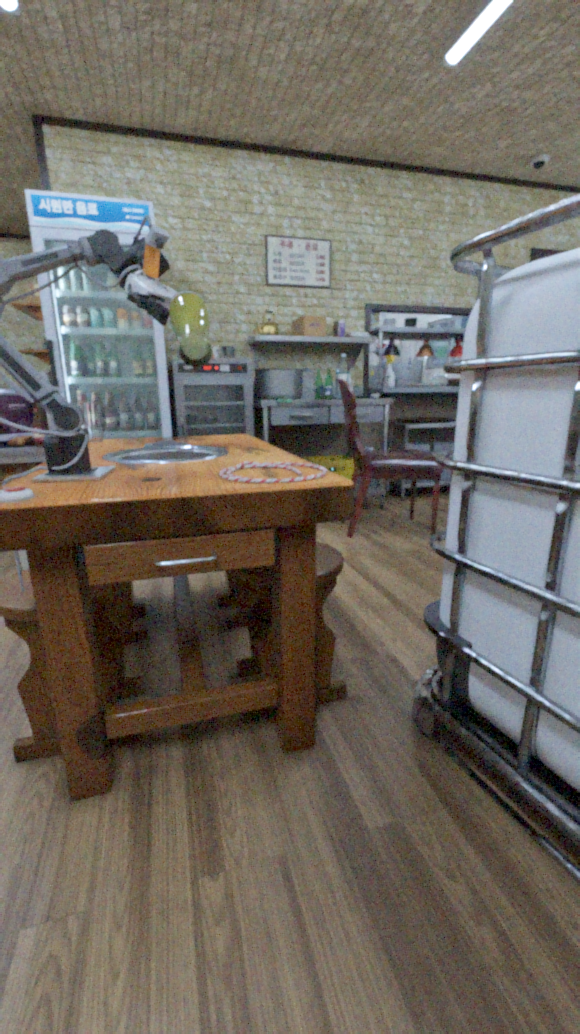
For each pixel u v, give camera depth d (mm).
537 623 877
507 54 2316
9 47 2231
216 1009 676
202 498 853
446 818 974
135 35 2165
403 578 2226
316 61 2349
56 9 2015
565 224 3924
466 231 3700
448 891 832
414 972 717
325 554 1315
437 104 2713
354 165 3342
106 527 818
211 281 3284
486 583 981
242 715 1292
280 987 700
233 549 902
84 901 822
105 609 1090
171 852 908
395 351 3765
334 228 3417
